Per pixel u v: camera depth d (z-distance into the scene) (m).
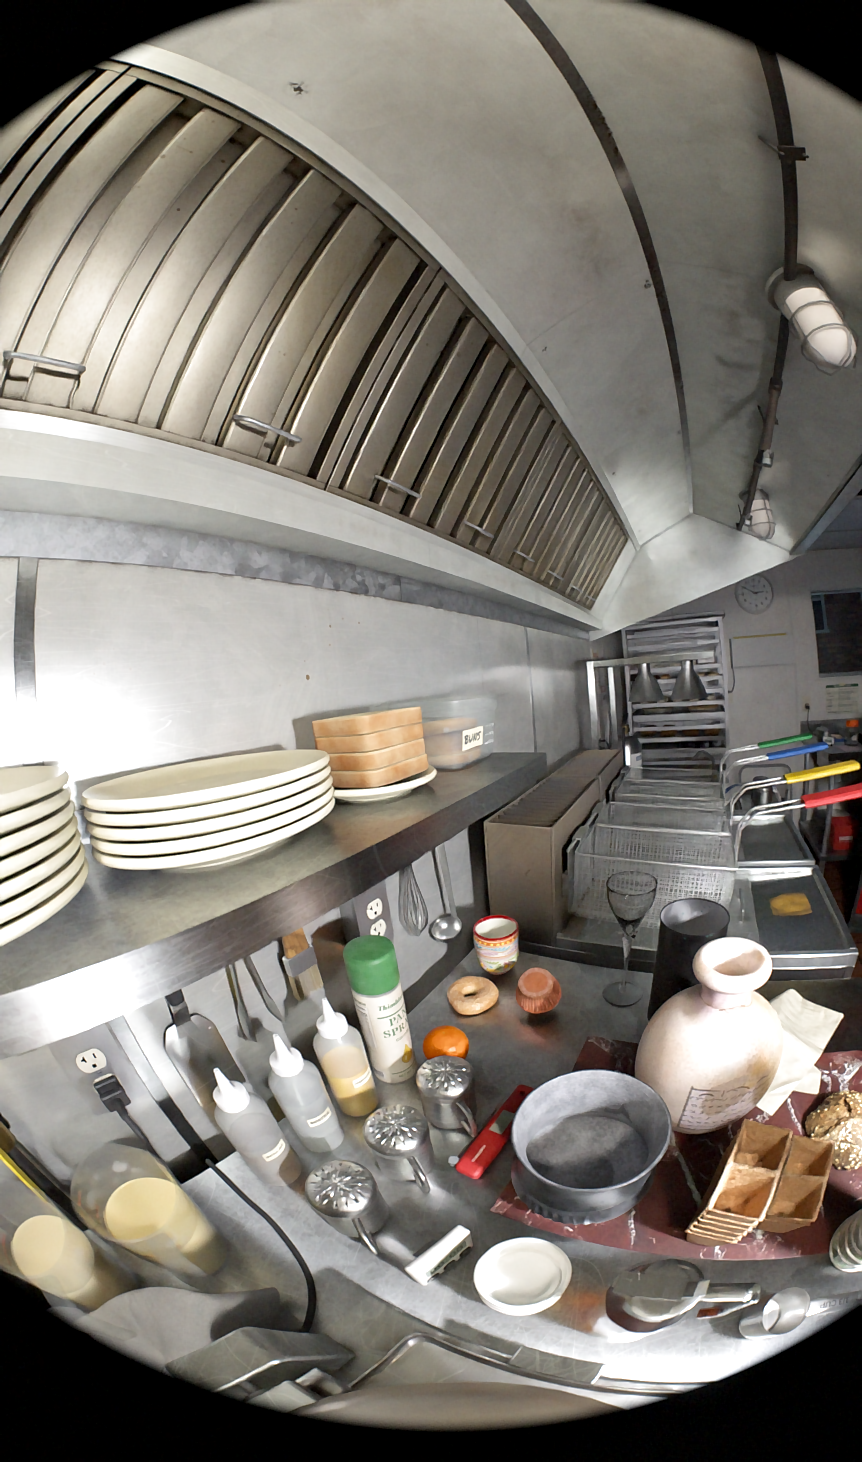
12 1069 0.156
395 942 0.692
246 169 0.147
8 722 0.250
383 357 0.428
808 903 0.640
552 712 1.462
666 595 1.791
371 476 0.551
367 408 0.467
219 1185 0.217
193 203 0.161
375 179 0.223
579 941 0.728
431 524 0.725
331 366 0.394
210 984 0.393
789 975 0.498
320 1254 0.154
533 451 0.795
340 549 0.576
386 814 0.404
